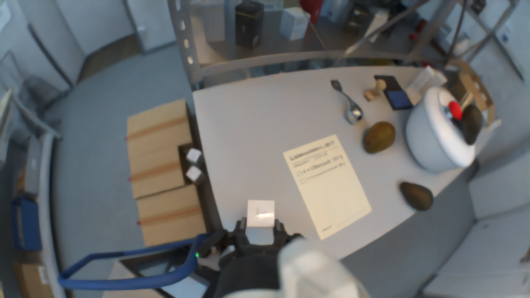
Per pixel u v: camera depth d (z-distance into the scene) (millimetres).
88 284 233
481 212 1314
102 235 1056
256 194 412
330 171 446
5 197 531
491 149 1392
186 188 924
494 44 848
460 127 331
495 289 371
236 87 502
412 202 407
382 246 1250
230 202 400
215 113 469
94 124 1351
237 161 432
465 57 1421
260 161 438
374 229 406
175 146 977
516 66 626
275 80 523
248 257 147
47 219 832
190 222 870
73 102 1406
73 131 1298
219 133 451
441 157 363
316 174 440
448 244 1276
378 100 547
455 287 773
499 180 1041
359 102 531
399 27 697
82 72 1560
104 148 1290
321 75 551
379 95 533
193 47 372
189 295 770
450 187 1502
